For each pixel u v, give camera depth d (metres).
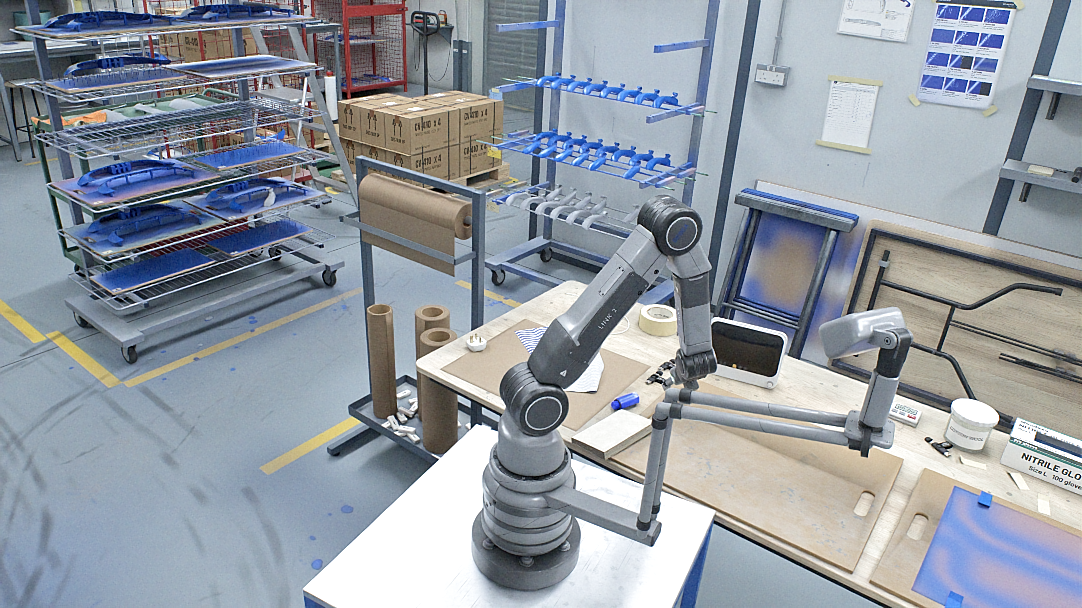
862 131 3.206
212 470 2.647
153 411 2.951
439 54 9.475
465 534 1.388
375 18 9.345
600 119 4.038
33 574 2.161
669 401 1.067
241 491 2.556
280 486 2.591
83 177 3.149
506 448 1.210
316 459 2.736
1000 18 2.743
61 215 4.903
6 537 2.287
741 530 1.475
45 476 2.560
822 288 3.464
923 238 3.135
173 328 3.575
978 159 2.958
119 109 3.953
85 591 2.120
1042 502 1.566
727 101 3.553
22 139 6.553
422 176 2.256
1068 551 1.419
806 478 1.604
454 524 1.411
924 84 2.989
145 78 3.058
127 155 5.680
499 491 1.231
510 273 4.355
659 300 3.741
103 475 2.586
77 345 3.384
